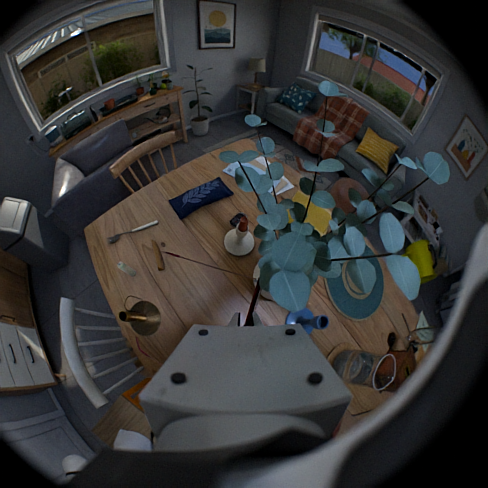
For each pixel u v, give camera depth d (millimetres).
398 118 1016
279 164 232
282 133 2159
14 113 471
